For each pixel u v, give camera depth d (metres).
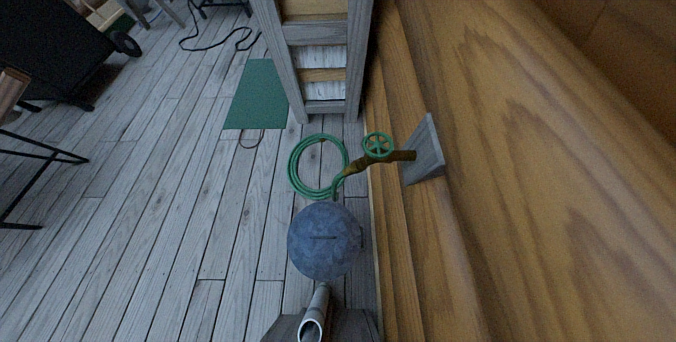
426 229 0.286
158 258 0.730
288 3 0.529
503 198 0.145
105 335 0.625
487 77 0.170
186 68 1.277
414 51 0.322
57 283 0.701
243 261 0.715
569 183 0.112
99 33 1.149
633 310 0.087
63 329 0.637
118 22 1.456
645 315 0.084
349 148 0.935
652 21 0.082
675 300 0.079
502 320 0.146
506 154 0.146
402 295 0.397
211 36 1.453
